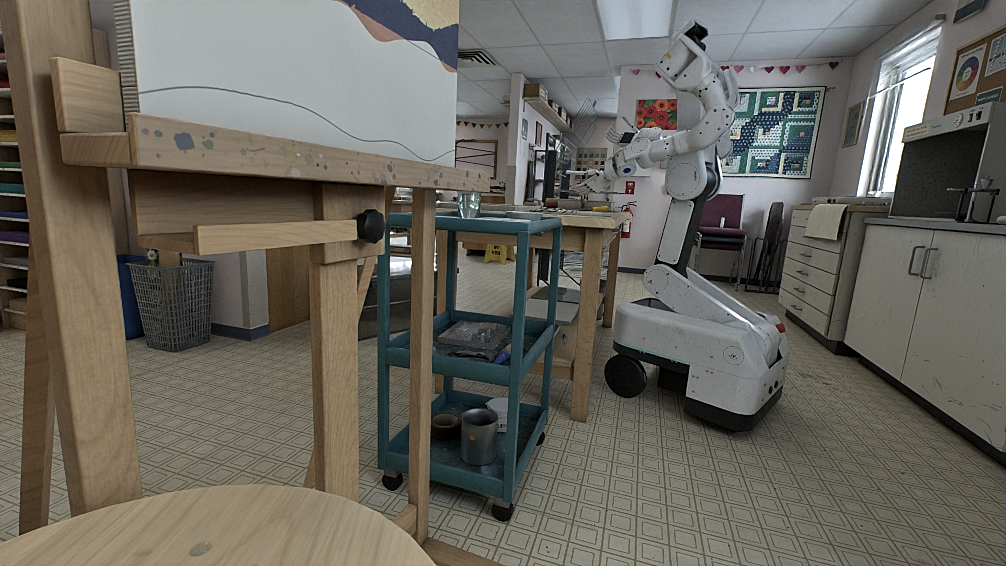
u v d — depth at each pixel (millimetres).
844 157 4312
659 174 5037
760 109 4617
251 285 2316
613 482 1310
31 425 463
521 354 1029
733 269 4829
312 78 479
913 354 1898
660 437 1577
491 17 3824
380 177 517
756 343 1612
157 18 336
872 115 3853
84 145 306
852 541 1120
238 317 2354
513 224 978
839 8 3341
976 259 1601
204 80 374
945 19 2990
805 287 2965
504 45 4511
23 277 2395
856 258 2475
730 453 1496
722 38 4042
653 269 1883
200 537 266
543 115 6649
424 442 930
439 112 728
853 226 2456
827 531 1151
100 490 387
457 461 1227
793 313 3191
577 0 3421
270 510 291
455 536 1072
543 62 5005
